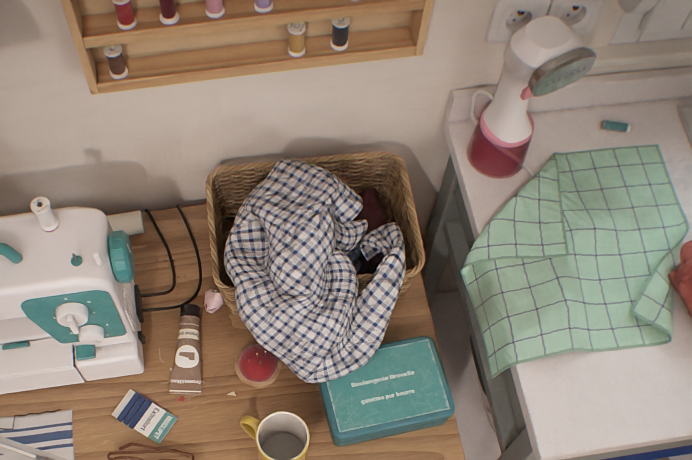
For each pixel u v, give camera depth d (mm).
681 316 1179
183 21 1016
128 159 1318
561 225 1216
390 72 1216
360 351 1192
